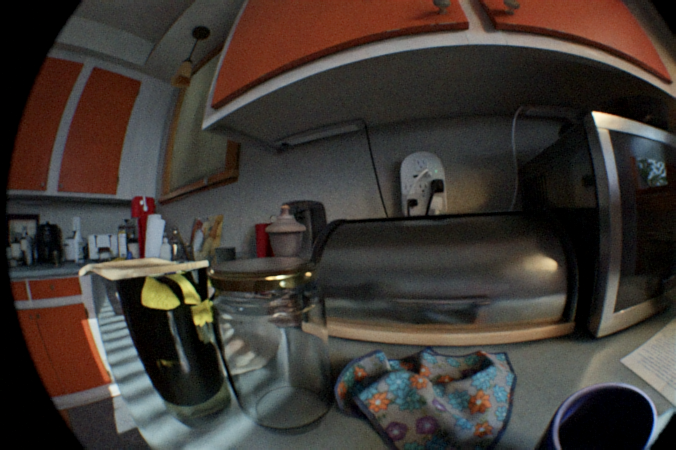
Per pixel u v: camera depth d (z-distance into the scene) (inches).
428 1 9.01
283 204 21.19
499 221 11.80
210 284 4.41
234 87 14.16
